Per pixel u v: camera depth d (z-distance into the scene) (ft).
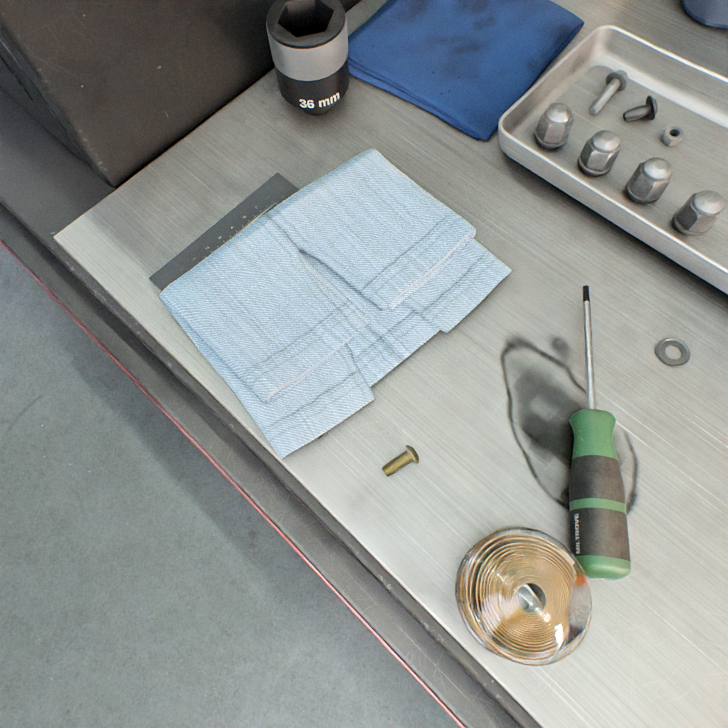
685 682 1.045
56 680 4.248
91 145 1.414
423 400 1.266
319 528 1.391
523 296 1.354
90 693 4.203
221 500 4.682
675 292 1.339
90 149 1.421
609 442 1.136
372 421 1.253
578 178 1.339
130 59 1.346
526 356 1.295
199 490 4.722
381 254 1.370
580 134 1.479
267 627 4.306
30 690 4.237
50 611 4.425
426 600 1.112
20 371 5.214
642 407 1.238
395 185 1.430
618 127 1.482
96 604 4.427
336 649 4.228
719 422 1.218
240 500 4.674
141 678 4.219
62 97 1.286
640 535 1.139
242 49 1.568
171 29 1.375
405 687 4.115
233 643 4.276
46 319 5.409
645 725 1.024
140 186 1.533
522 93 1.574
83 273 1.459
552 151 1.463
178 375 1.342
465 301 1.328
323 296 1.334
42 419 5.027
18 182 1.581
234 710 4.113
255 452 1.262
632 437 1.214
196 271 1.353
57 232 1.512
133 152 1.519
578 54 1.519
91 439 4.936
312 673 4.176
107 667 4.259
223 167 1.545
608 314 1.325
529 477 1.192
